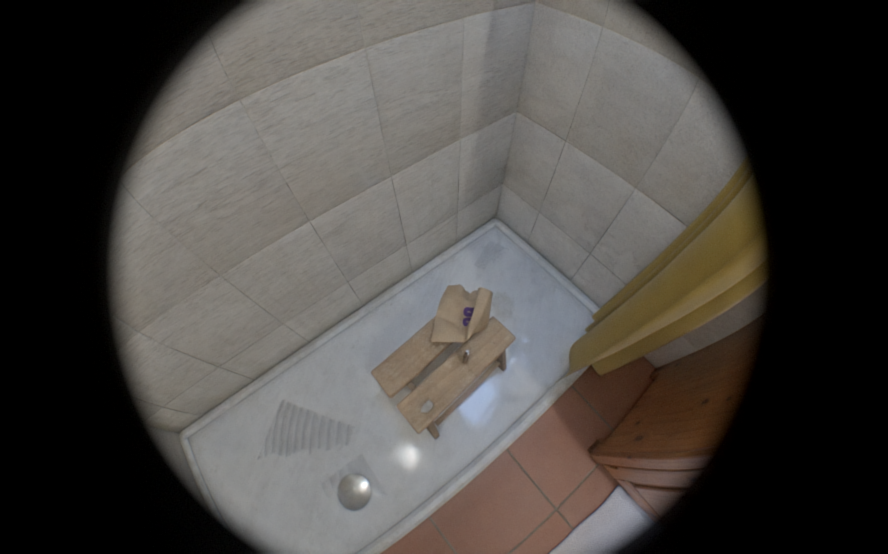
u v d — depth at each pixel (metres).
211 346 0.775
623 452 0.703
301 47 0.440
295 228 0.703
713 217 0.456
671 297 0.497
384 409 0.985
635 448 0.664
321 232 0.767
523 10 0.650
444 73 0.658
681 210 0.663
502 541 0.790
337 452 0.917
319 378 1.044
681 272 0.469
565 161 0.888
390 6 0.476
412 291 1.211
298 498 0.843
